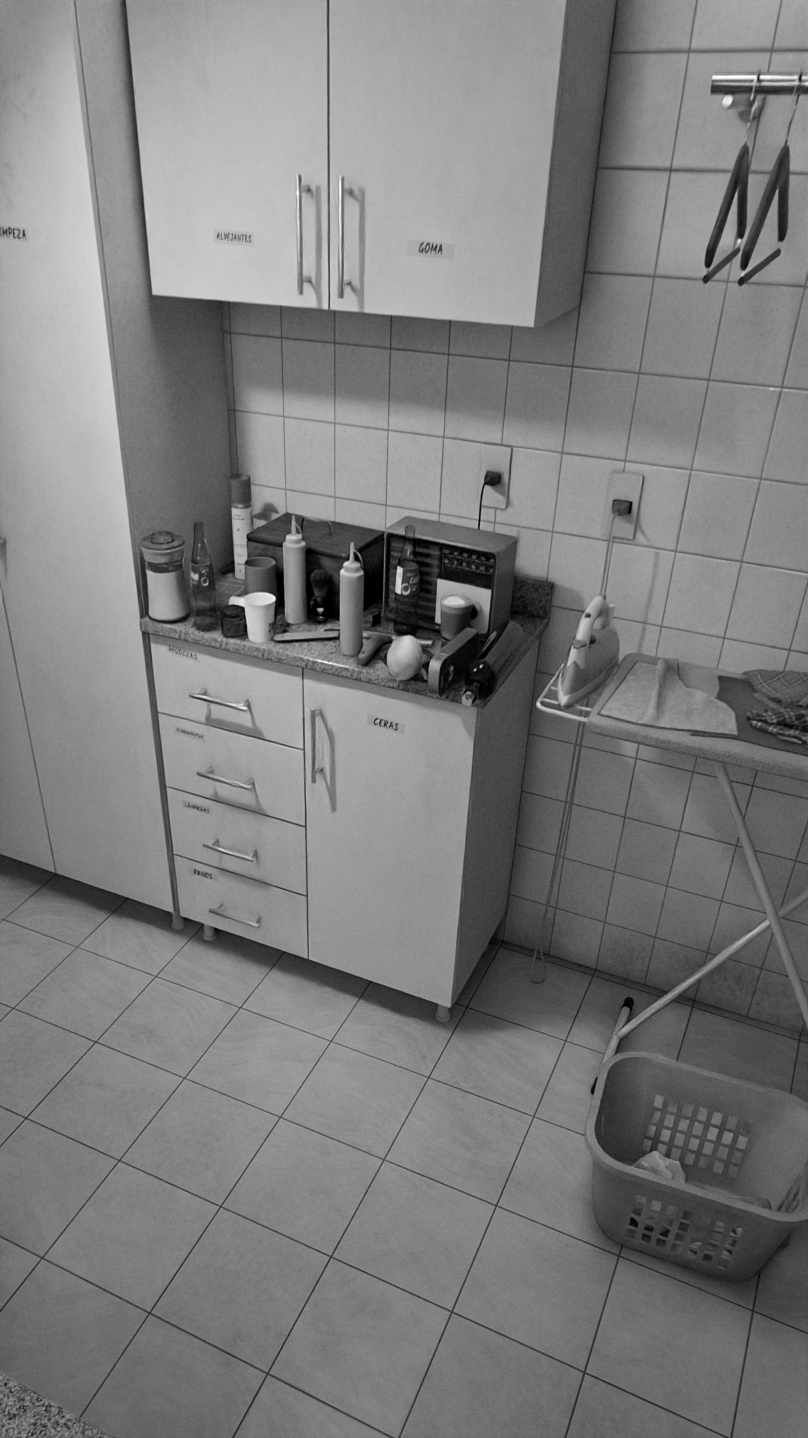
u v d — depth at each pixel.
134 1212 2.299
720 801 2.500
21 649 2.675
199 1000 2.836
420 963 2.615
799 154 1.801
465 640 2.136
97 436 2.230
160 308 2.218
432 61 1.714
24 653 2.678
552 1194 2.338
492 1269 2.188
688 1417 1.945
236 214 1.989
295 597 2.363
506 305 1.857
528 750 2.667
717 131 1.836
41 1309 2.115
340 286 1.931
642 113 1.871
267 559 2.410
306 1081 2.604
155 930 3.073
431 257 1.872
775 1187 2.241
